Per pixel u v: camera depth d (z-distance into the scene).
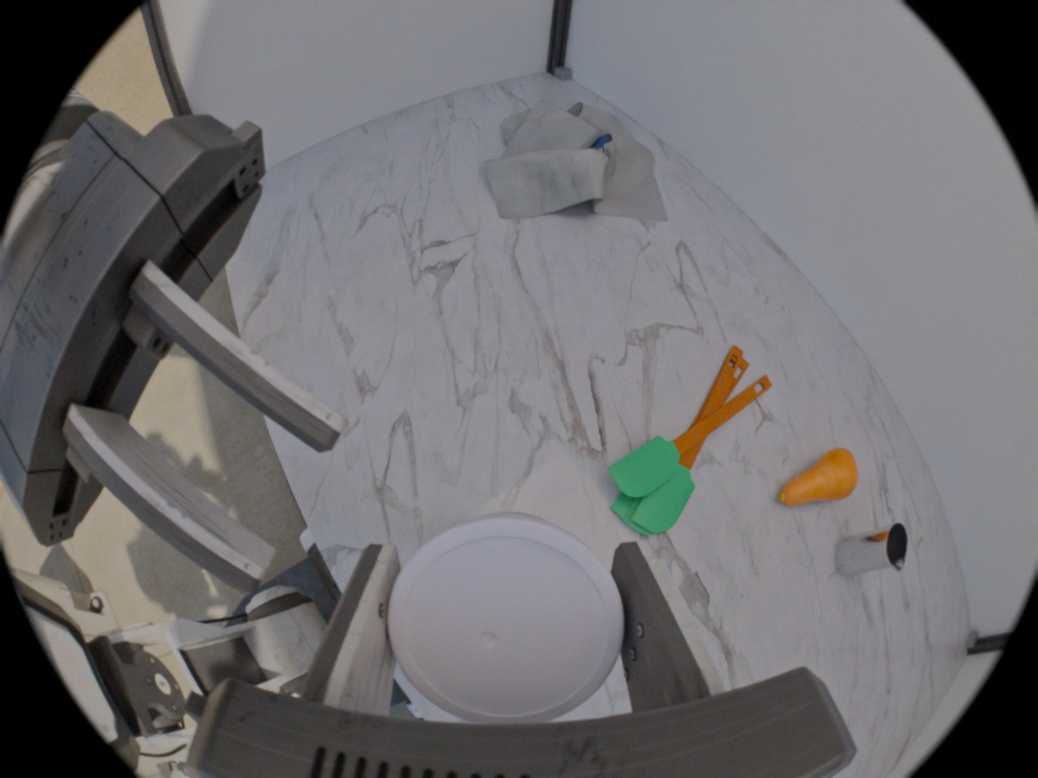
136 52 0.476
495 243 0.589
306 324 0.527
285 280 0.554
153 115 0.799
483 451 0.475
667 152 0.711
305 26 0.442
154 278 0.063
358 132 0.702
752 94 0.486
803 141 0.463
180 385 1.334
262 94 0.514
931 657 0.339
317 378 0.498
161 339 0.074
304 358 0.507
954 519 0.427
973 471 0.372
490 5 0.593
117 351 0.073
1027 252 0.159
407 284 0.556
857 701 0.338
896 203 0.373
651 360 0.529
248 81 0.469
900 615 0.389
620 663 0.389
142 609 0.961
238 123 0.530
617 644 0.089
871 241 0.451
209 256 0.093
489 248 0.585
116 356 0.074
